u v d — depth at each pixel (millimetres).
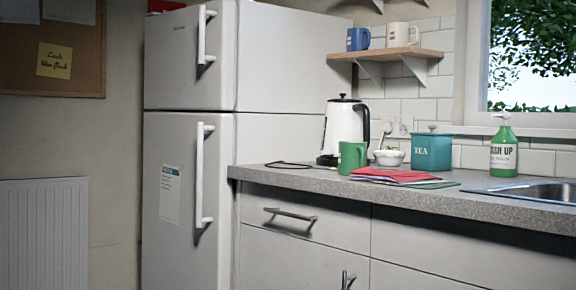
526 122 1749
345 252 1448
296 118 1992
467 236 1180
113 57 2404
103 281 2424
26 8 2157
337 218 1469
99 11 2343
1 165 2139
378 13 2105
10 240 2123
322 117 2074
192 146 1924
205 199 1865
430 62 1926
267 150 1914
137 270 2524
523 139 1680
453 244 1206
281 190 1641
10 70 2133
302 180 1511
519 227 1053
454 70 1865
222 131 1794
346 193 1389
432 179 1413
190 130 1932
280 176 1581
